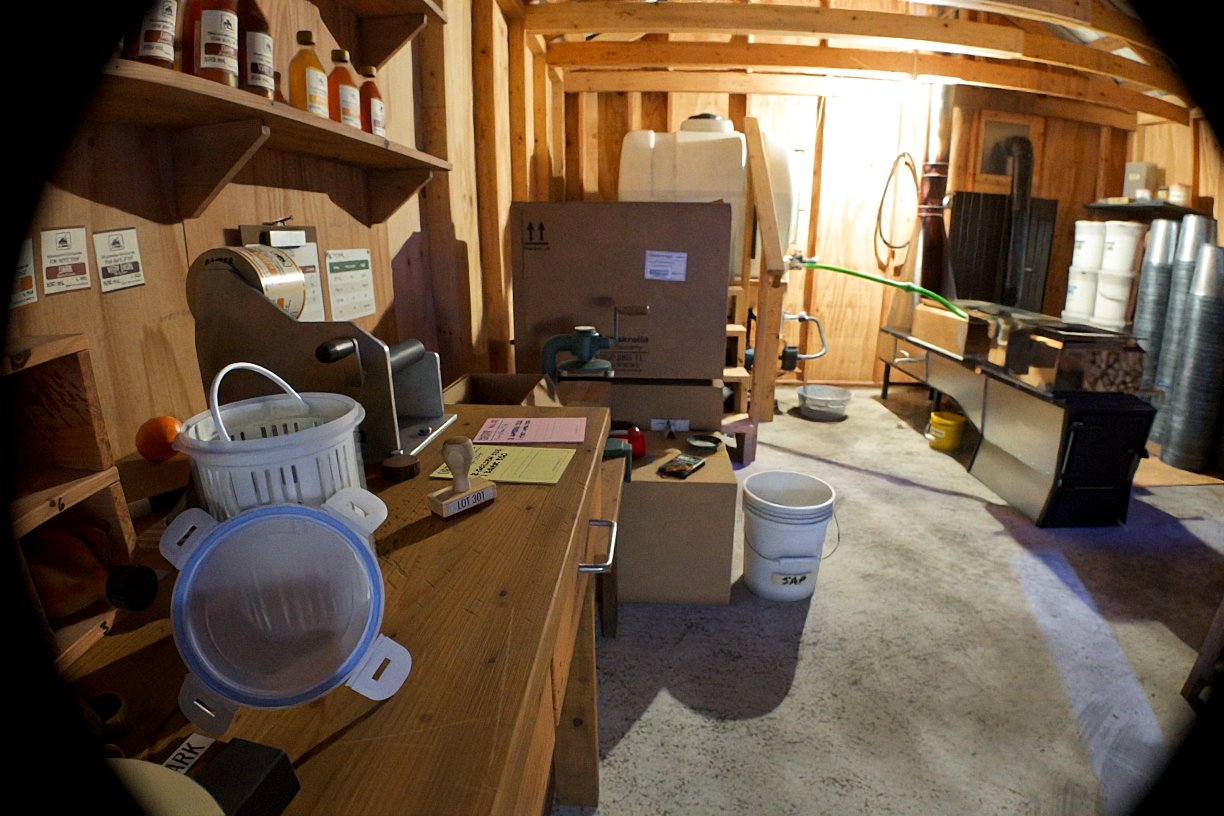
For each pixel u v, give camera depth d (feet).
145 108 1.848
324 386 2.123
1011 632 5.440
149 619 1.182
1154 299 10.899
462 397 4.081
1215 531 7.160
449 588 1.387
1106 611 5.650
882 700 4.655
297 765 0.860
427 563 1.495
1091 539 7.206
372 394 2.127
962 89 12.887
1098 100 10.923
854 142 13.777
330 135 2.811
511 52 9.297
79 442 1.114
